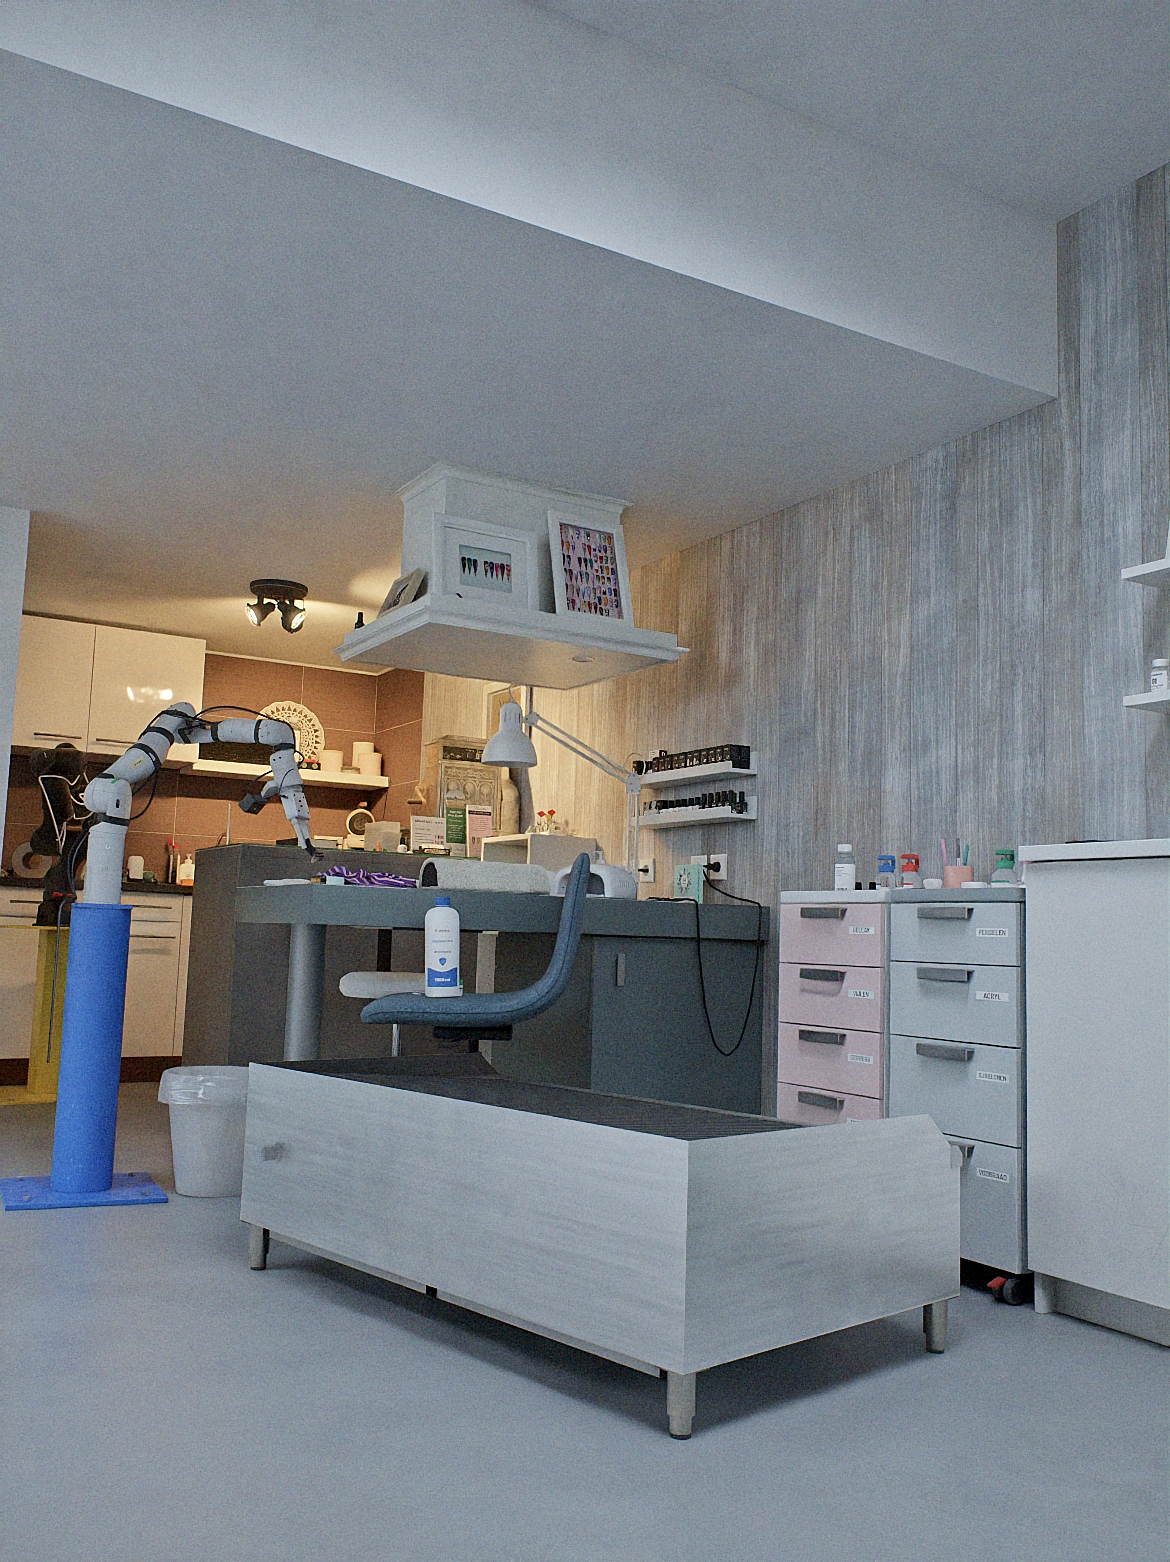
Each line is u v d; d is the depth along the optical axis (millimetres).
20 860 5896
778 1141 2027
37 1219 3112
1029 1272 2642
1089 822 3117
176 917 5920
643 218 2715
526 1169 2132
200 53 2276
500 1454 1798
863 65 2783
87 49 2180
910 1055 2924
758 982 4091
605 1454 1811
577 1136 2056
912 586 3691
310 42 2379
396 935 5038
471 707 6087
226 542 4795
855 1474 1771
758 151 2884
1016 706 3335
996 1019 2726
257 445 3818
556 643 3898
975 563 3496
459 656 4127
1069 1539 1596
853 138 3030
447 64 2516
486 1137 2210
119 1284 2578
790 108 2935
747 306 2885
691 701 4569
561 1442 1848
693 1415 1879
